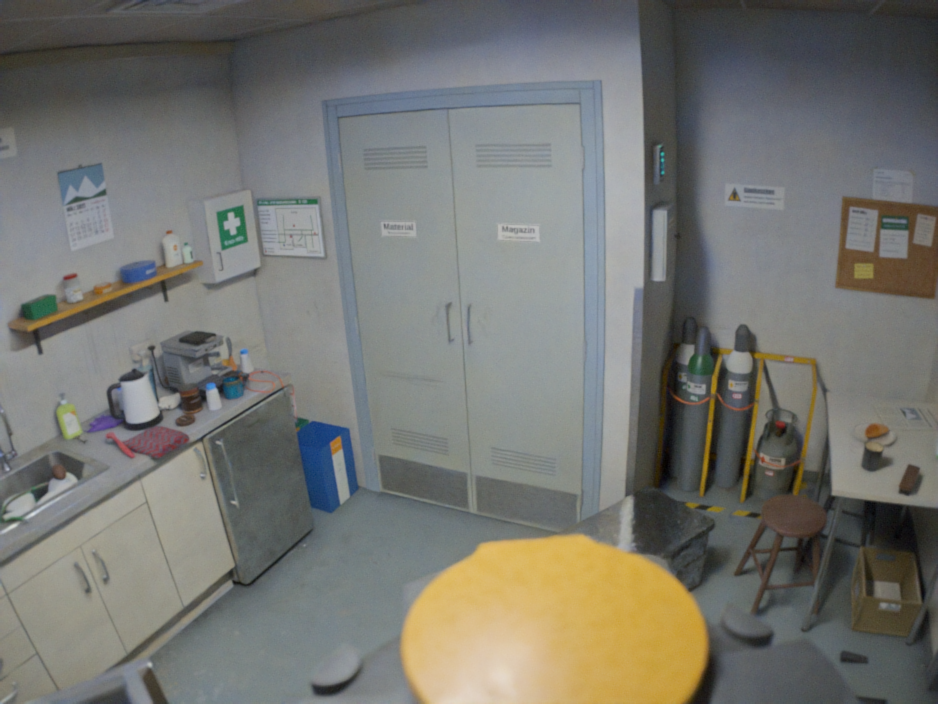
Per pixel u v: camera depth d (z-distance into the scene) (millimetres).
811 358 3222
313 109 3084
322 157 3156
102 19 1949
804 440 3072
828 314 3116
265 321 3714
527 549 1228
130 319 2900
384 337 3346
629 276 2672
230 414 2763
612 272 2700
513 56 2563
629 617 1028
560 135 2589
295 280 3503
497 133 2708
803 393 3313
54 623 2017
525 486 3263
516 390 3099
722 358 3458
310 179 3234
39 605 1962
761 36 2805
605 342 2821
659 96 2713
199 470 2672
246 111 3274
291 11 2523
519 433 3173
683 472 3486
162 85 2858
